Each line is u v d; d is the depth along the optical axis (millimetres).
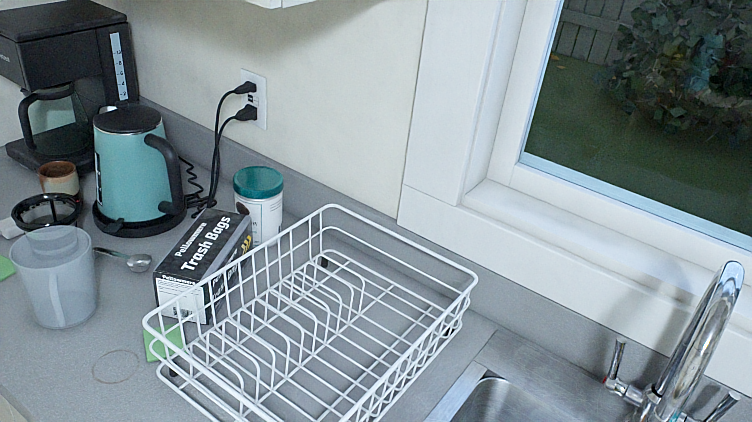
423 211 1053
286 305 1041
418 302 1081
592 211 967
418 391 912
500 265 1001
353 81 1051
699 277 876
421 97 958
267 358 937
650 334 887
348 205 1159
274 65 1152
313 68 1095
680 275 875
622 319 905
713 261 885
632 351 915
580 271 914
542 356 996
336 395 891
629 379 939
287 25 1090
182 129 1387
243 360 929
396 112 1023
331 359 948
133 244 1139
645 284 879
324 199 1193
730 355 828
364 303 1065
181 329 885
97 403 839
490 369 960
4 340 917
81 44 1204
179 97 1377
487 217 992
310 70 1102
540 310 987
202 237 1025
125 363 902
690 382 599
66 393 848
